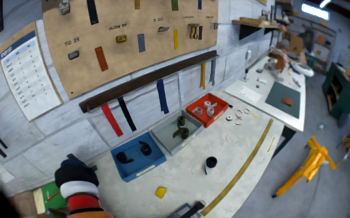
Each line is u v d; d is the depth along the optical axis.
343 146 0.651
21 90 0.132
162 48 0.466
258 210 0.638
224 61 0.872
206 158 0.474
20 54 0.109
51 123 0.244
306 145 1.059
